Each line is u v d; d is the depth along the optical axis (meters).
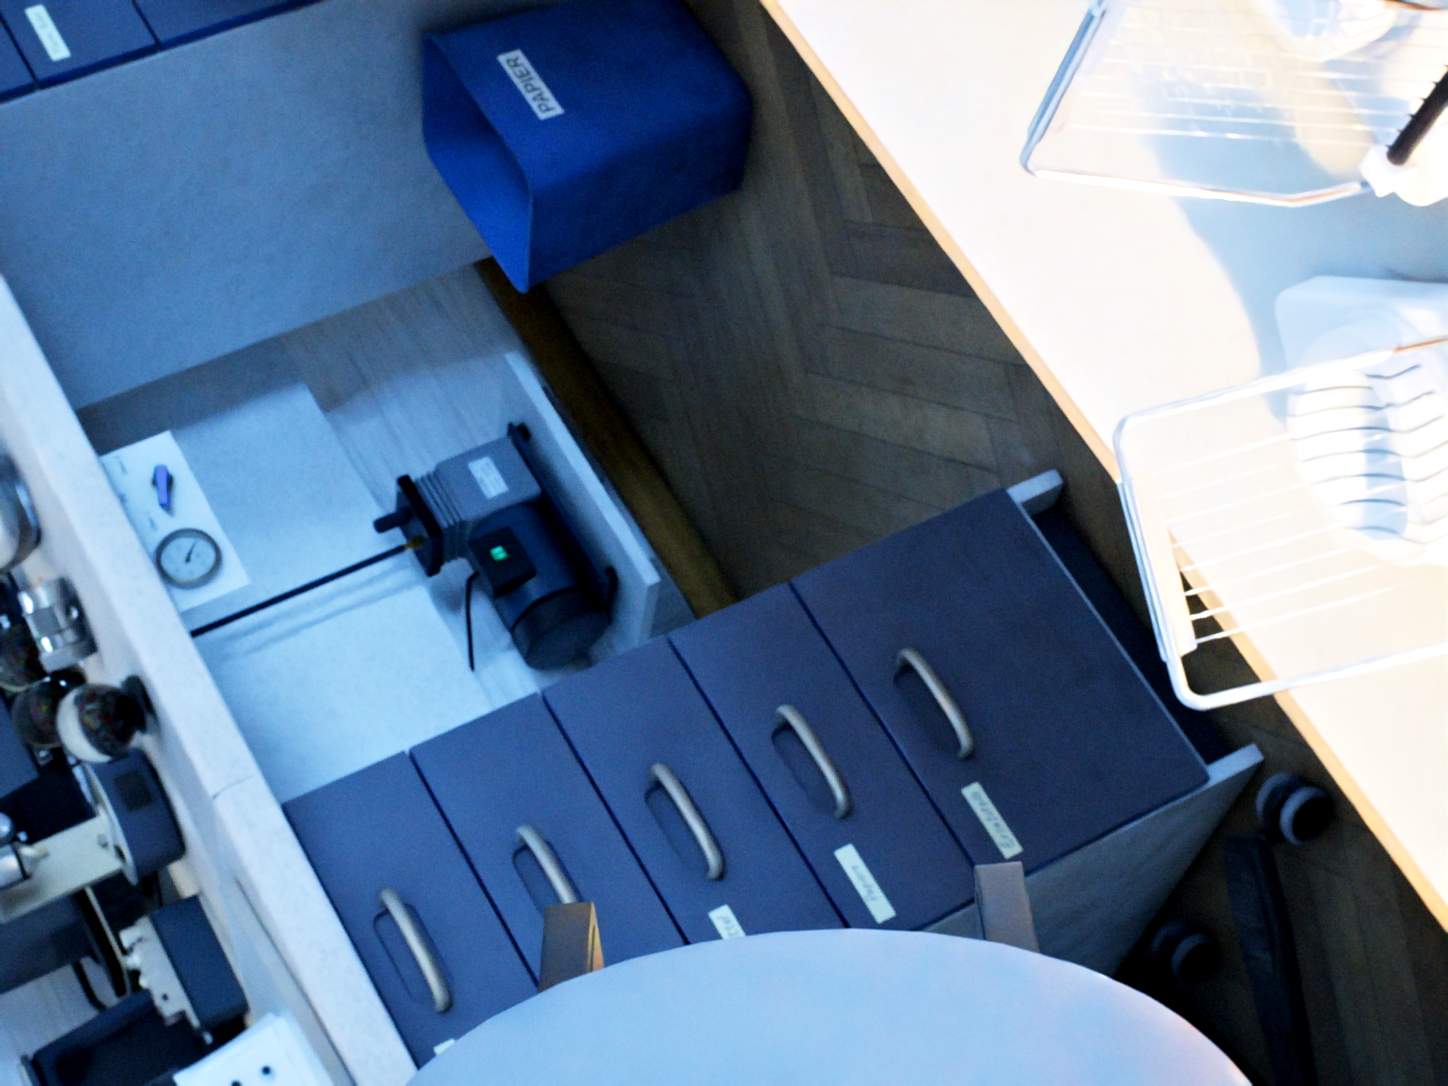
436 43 2.910
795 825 2.357
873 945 0.181
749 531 3.470
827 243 2.917
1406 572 0.703
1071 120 0.766
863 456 3.050
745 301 3.186
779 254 3.044
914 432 2.903
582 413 3.731
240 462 3.453
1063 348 0.822
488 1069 0.178
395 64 3.005
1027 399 2.639
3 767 2.821
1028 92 0.782
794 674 2.443
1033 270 0.820
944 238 0.865
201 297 3.179
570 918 0.214
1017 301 0.837
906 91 0.849
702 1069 0.169
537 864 2.312
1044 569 2.542
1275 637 0.775
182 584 2.437
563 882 2.258
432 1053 2.198
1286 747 2.446
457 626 3.536
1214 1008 2.786
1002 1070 0.168
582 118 2.872
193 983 2.538
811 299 3.012
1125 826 2.422
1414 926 2.366
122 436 3.452
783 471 3.285
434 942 2.253
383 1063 2.159
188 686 2.325
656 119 2.889
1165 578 0.619
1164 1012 0.184
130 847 2.524
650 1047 0.172
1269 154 0.686
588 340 3.749
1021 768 2.419
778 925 2.302
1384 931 2.416
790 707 2.390
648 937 2.280
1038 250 0.813
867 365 2.946
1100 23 0.546
